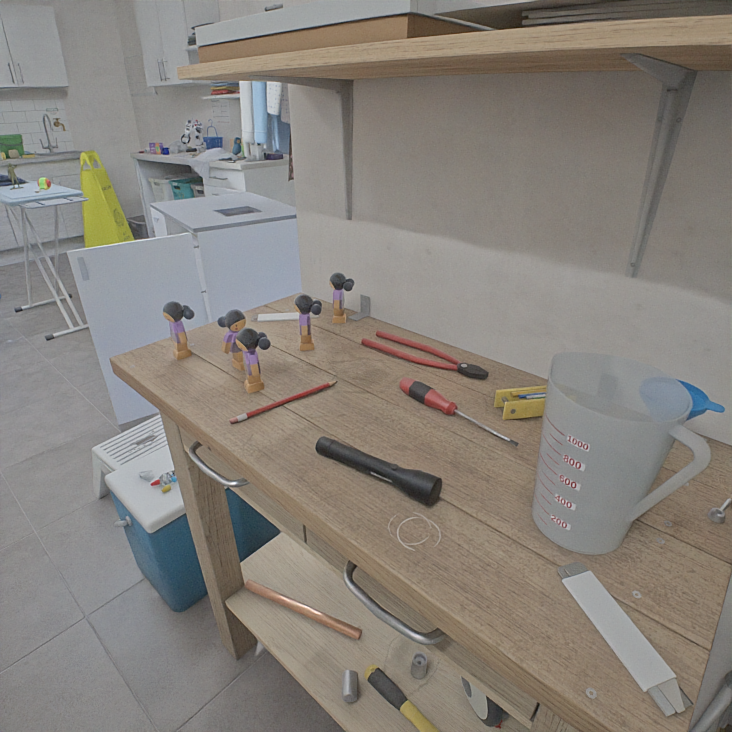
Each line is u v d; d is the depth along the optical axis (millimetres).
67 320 2982
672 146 535
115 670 1180
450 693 916
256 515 1426
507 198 696
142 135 5233
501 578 430
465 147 710
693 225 551
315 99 871
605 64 472
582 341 697
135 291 1922
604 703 334
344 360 800
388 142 799
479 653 392
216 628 1288
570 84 584
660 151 536
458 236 775
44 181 2659
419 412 665
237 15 3587
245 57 633
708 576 427
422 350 833
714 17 302
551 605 405
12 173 2707
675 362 620
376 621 1052
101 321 1889
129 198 5458
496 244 735
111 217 4216
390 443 604
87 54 4668
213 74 672
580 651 369
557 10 399
